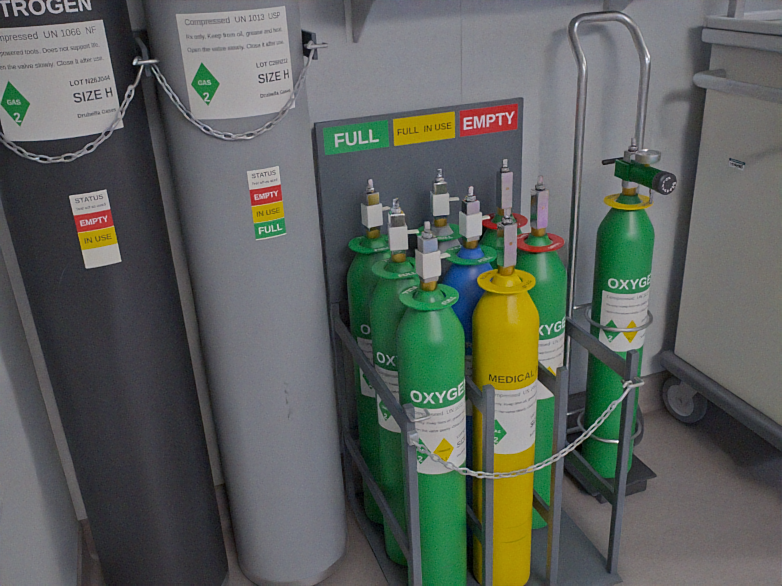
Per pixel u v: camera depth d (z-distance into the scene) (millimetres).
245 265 1194
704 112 1624
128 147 1093
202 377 1532
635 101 1634
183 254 1422
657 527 1606
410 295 1201
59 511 1372
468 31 1446
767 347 1578
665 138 1698
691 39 1623
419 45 1425
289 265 1221
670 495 1694
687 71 1650
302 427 1345
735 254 1615
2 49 977
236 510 1444
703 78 1492
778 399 1576
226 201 1151
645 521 1624
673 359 1852
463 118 1464
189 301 1462
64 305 1130
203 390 1544
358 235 1483
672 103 1669
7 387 1143
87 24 1002
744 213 1569
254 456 1351
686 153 1734
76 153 1042
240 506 1426
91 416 1213
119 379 1190
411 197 1491
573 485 1741
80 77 1014
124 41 1065
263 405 1303
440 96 1478
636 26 1467
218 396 1334
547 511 1392
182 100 1101
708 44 1643
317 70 1378
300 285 1249
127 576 1357
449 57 1454
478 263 1307
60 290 1120
